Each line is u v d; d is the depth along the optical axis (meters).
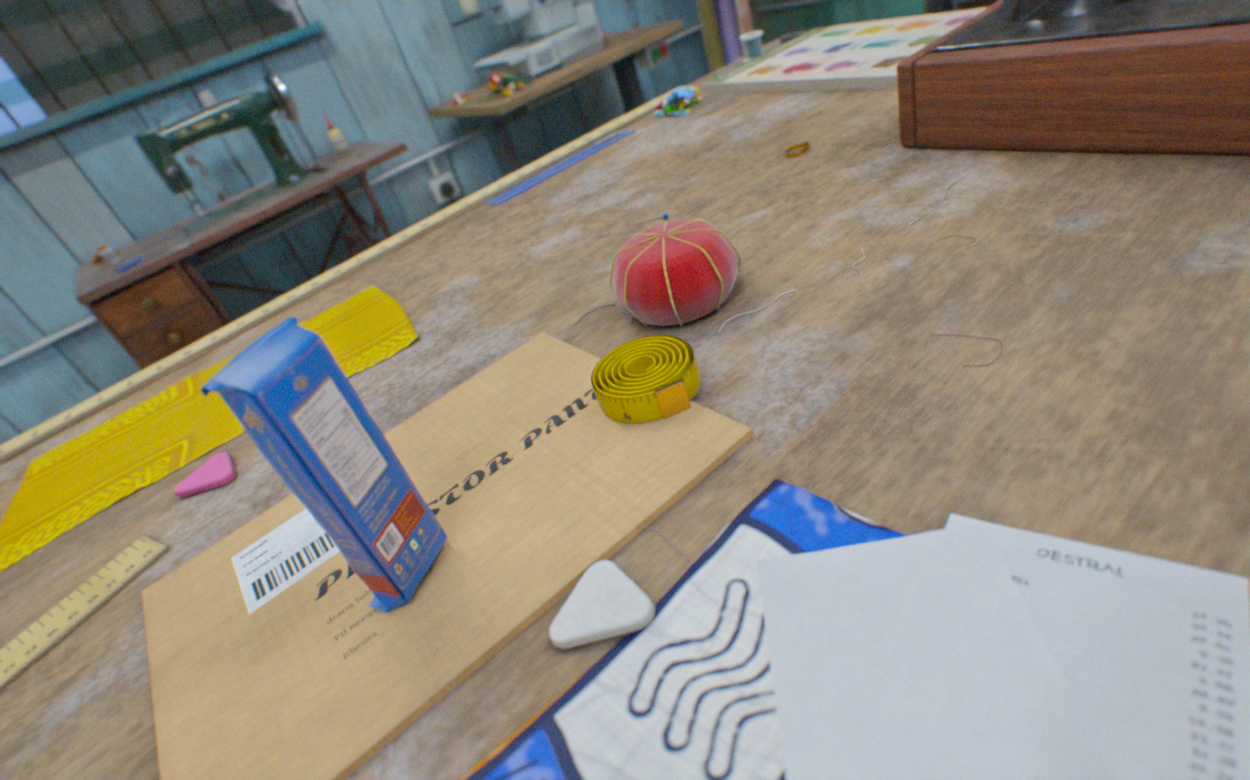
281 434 0.208
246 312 2.111
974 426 0.254
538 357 0.392
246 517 0.355
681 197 0.546
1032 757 0.160
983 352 0.286
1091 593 0.188
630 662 0.216
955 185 0.419
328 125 1.985
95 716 0.270
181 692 0.260
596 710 0.205
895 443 0.259
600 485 0.285
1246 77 0.328
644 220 0.529
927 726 0.172
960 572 0.205
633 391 0.308
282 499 0.359
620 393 0.308
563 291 0.466
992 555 0.206
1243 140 0.343
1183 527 0.197
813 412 0.288
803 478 0.259
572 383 0.357
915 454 0.251
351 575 0.286
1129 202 0.345
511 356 0.403
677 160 0.629
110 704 0.273
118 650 0.299
